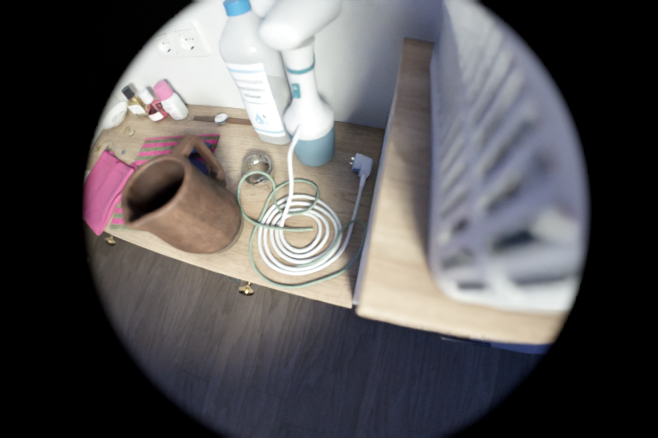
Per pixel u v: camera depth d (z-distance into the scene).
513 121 0.079
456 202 0.202
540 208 0.061
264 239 0.407
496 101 0.094
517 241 0.121
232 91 0.507
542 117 0.060
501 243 0.127
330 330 1.019
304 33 0.233
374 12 0.298
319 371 0.949
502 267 0.086
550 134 0.056
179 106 0.520
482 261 0.098
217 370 0.949
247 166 0.472
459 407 0.856
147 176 0.291
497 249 0.144
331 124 0.393
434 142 0.216
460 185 0.133
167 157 0.285
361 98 0.453
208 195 0.305
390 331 1.009
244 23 0.348
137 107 0.526
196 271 1.140
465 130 0.133
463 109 0.139
